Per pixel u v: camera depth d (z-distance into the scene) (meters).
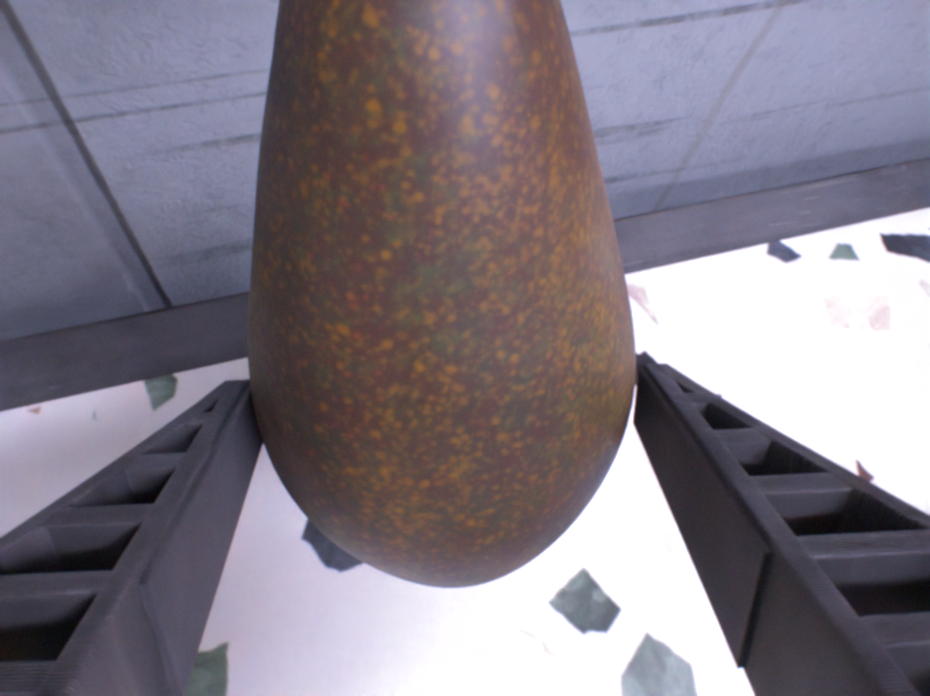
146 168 0.206
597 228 0.086
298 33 0.068
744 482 0.084
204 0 0.164
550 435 0.092
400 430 0.085
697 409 0.105
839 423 0.247
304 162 0.073
